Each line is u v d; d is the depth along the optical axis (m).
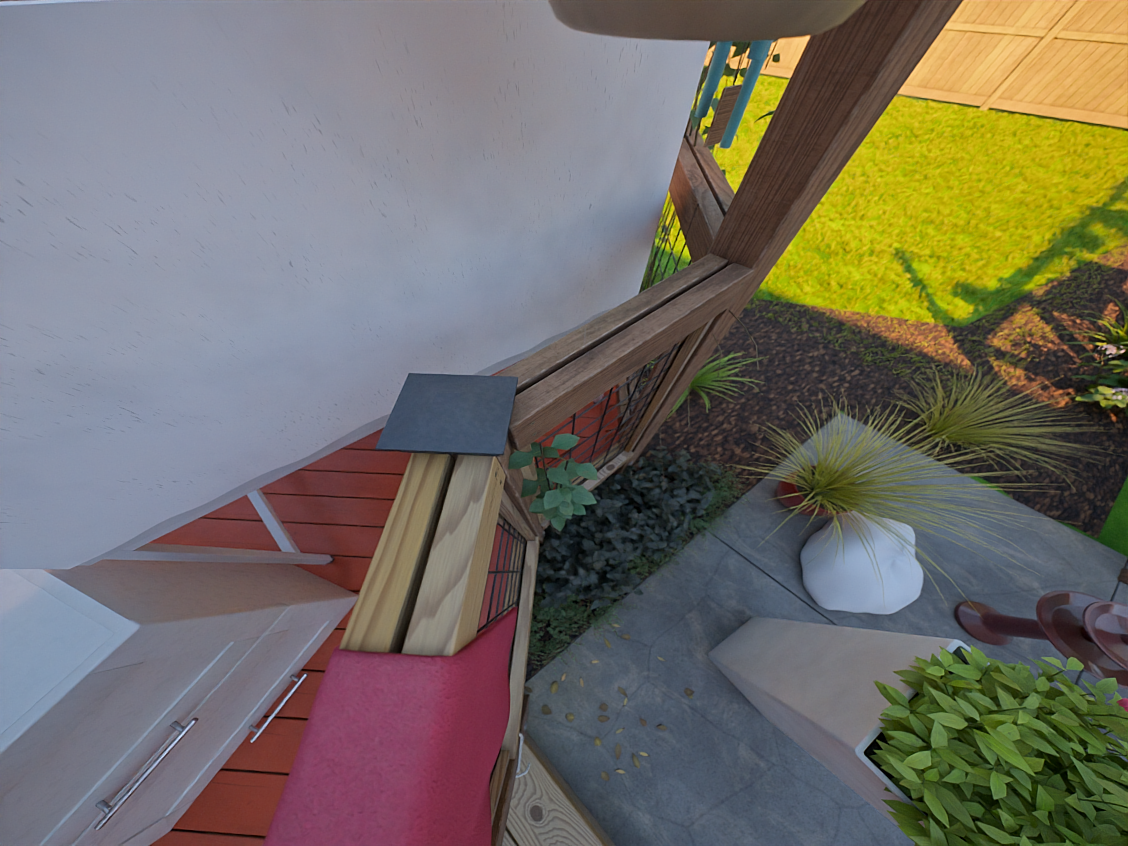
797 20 0.184
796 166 0.430
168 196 0.347
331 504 1.464
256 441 0.639
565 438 0.461
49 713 0.529
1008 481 1.936
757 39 0.193
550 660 1.423
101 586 0.664
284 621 0.931
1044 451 2.031
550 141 0.534
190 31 0.283
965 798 0.560
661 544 1.437
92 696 0.575
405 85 0.387
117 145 0.306
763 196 0.476
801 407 2.156
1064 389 2.308
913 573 1.399
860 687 0.779
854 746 0.654
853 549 1.440
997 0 5.463
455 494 0.331
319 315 0.534
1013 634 1.359
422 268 0.571
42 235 0.317
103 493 0.546
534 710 1.325
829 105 0.375
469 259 0.617
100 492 0.542
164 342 0.435
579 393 0.441
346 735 0.224
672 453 1.964
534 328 0.888
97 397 0.443
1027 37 5.508
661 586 1.580
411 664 0.245
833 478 1.576
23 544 0.529
